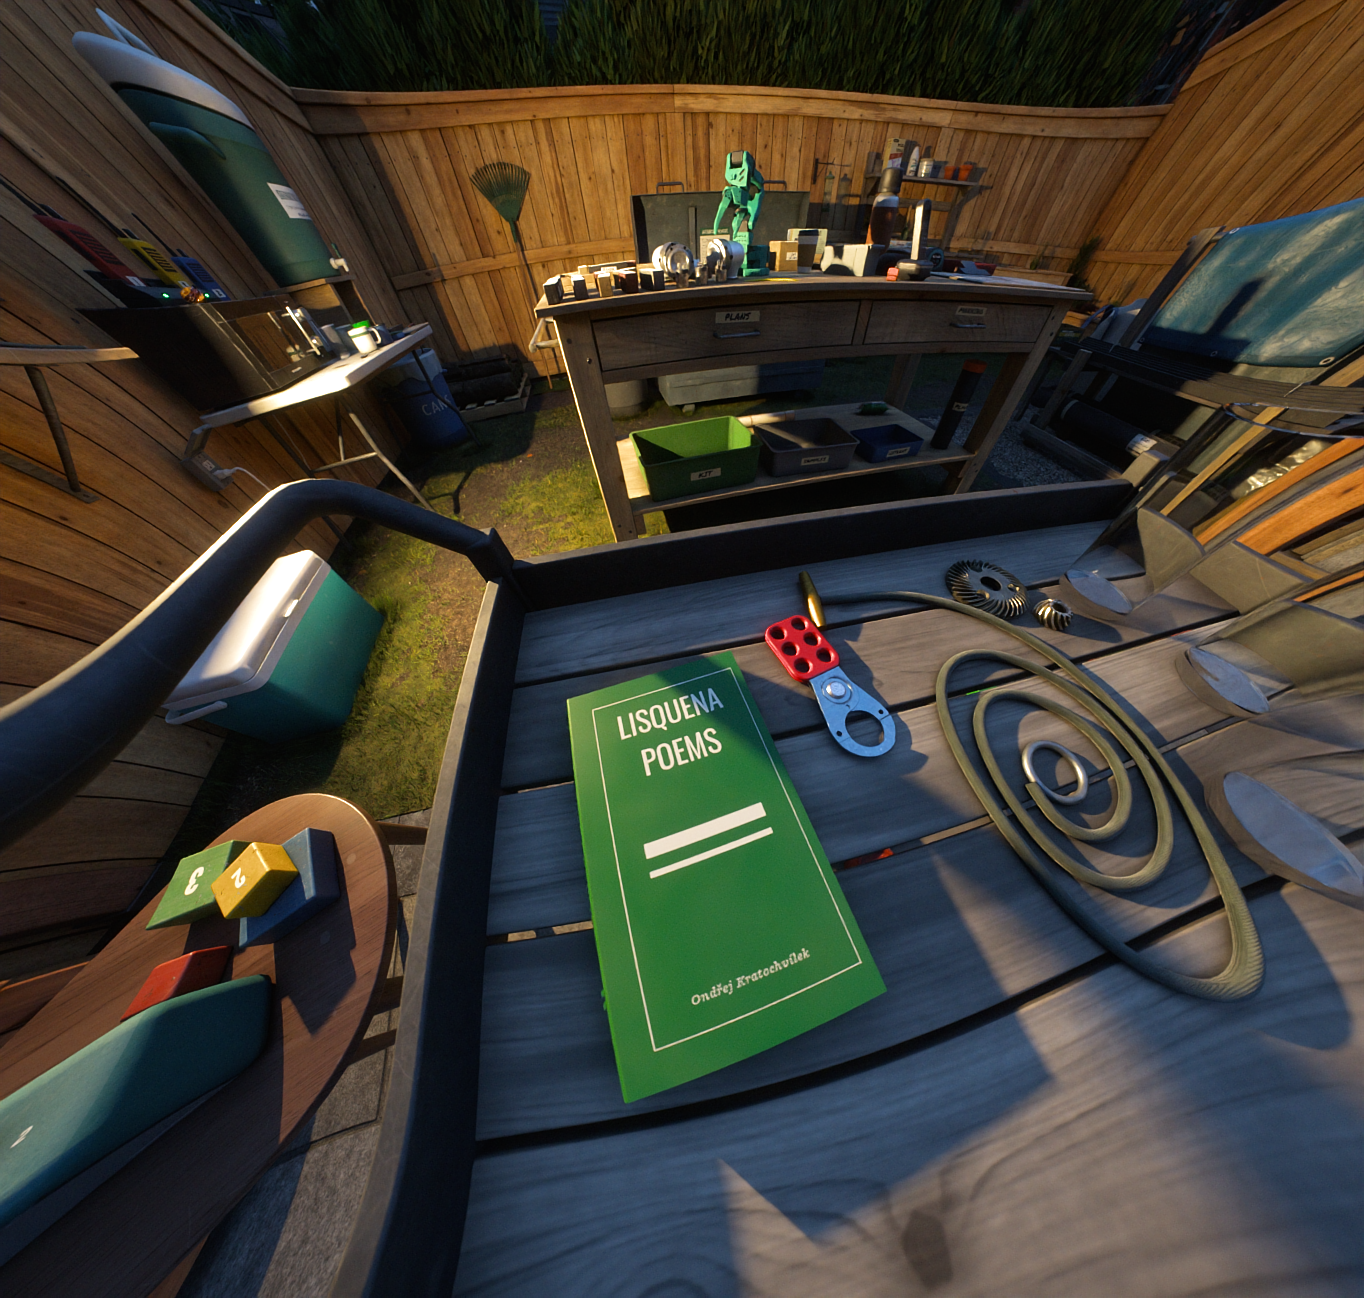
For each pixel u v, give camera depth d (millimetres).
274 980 309
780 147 2294
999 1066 111
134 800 703
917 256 808
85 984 311
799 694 221
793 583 283
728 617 264
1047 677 214
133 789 706
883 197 911
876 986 118
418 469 2135
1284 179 2236
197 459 924
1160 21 2607
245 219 1067
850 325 897
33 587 644
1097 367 1676
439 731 981
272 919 316
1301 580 212
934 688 219
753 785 168
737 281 816
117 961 320
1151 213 2727
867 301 856
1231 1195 93
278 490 152
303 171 1595
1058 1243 89
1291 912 130
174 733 806
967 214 2853
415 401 2011
